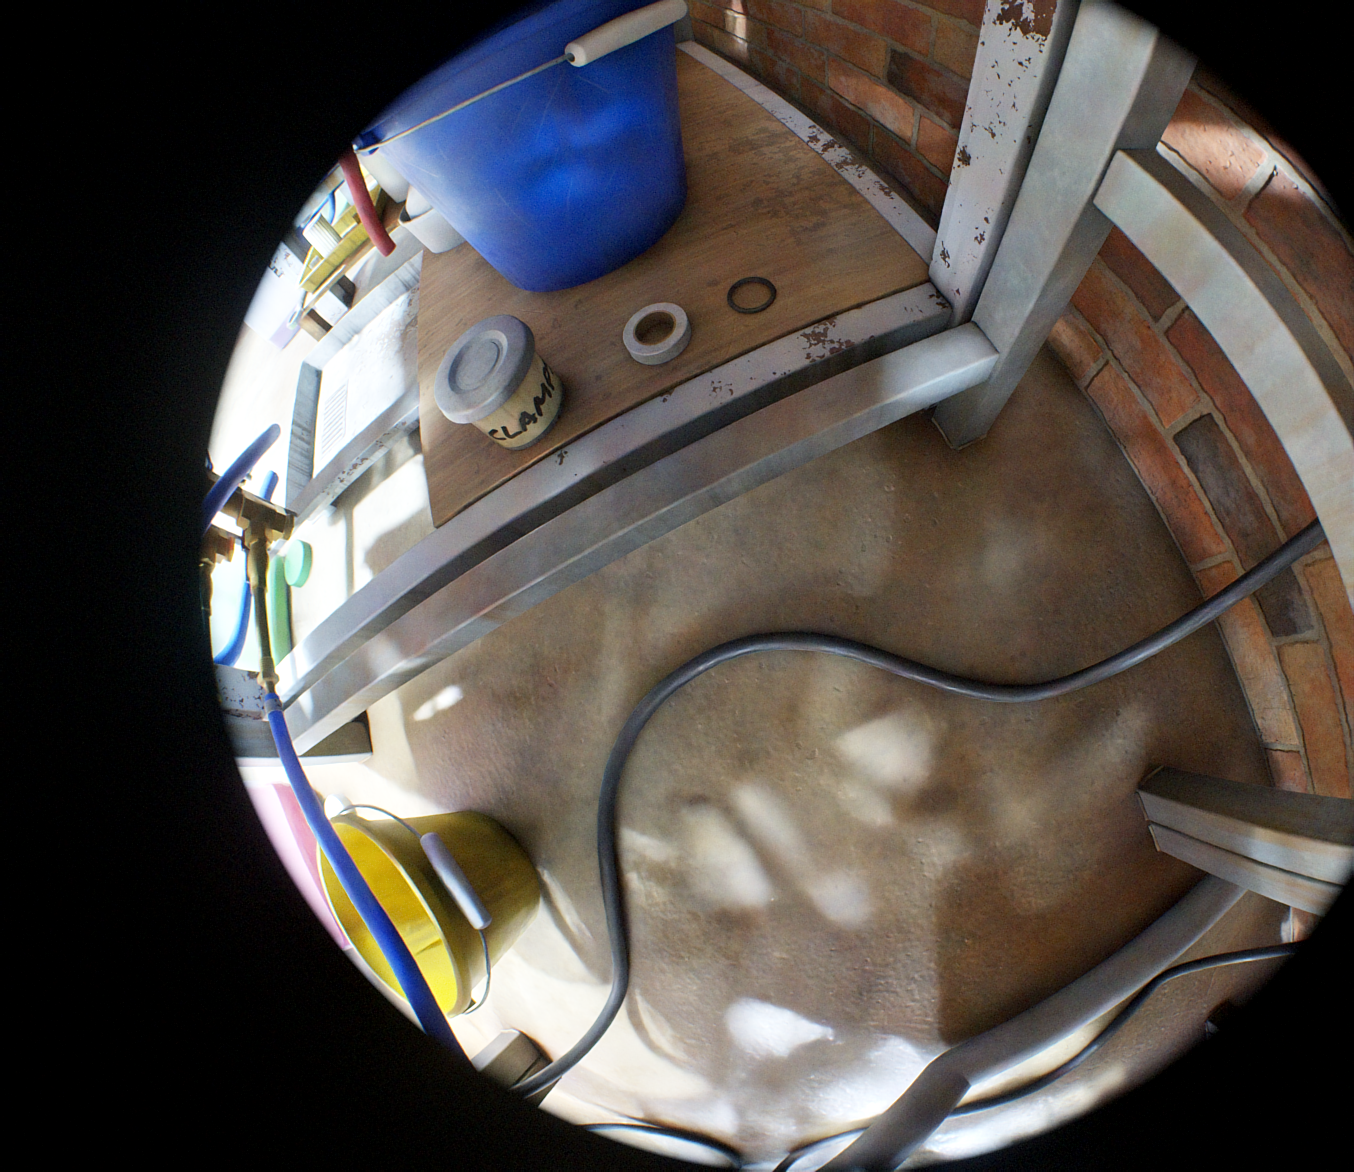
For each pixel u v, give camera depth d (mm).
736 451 317
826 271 358
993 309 315
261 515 254
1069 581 465
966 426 448
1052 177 195
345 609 298
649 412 331
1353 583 133
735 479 321
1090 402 512
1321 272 172
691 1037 348
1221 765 411
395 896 296
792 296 352
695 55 500
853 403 325
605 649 454
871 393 326
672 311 334
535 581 299
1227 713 425
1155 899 377
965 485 490
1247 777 404
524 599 312
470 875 297
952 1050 323
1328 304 181
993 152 214
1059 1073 304
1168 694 434
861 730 435
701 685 446
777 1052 345
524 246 294
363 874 268
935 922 387
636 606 464
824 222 374
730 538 479
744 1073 334
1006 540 476
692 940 383
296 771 190
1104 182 171
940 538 477
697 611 463
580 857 403
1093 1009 297
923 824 412
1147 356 395
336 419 494
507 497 318
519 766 424
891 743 432
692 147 412
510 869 356
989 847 405
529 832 407
